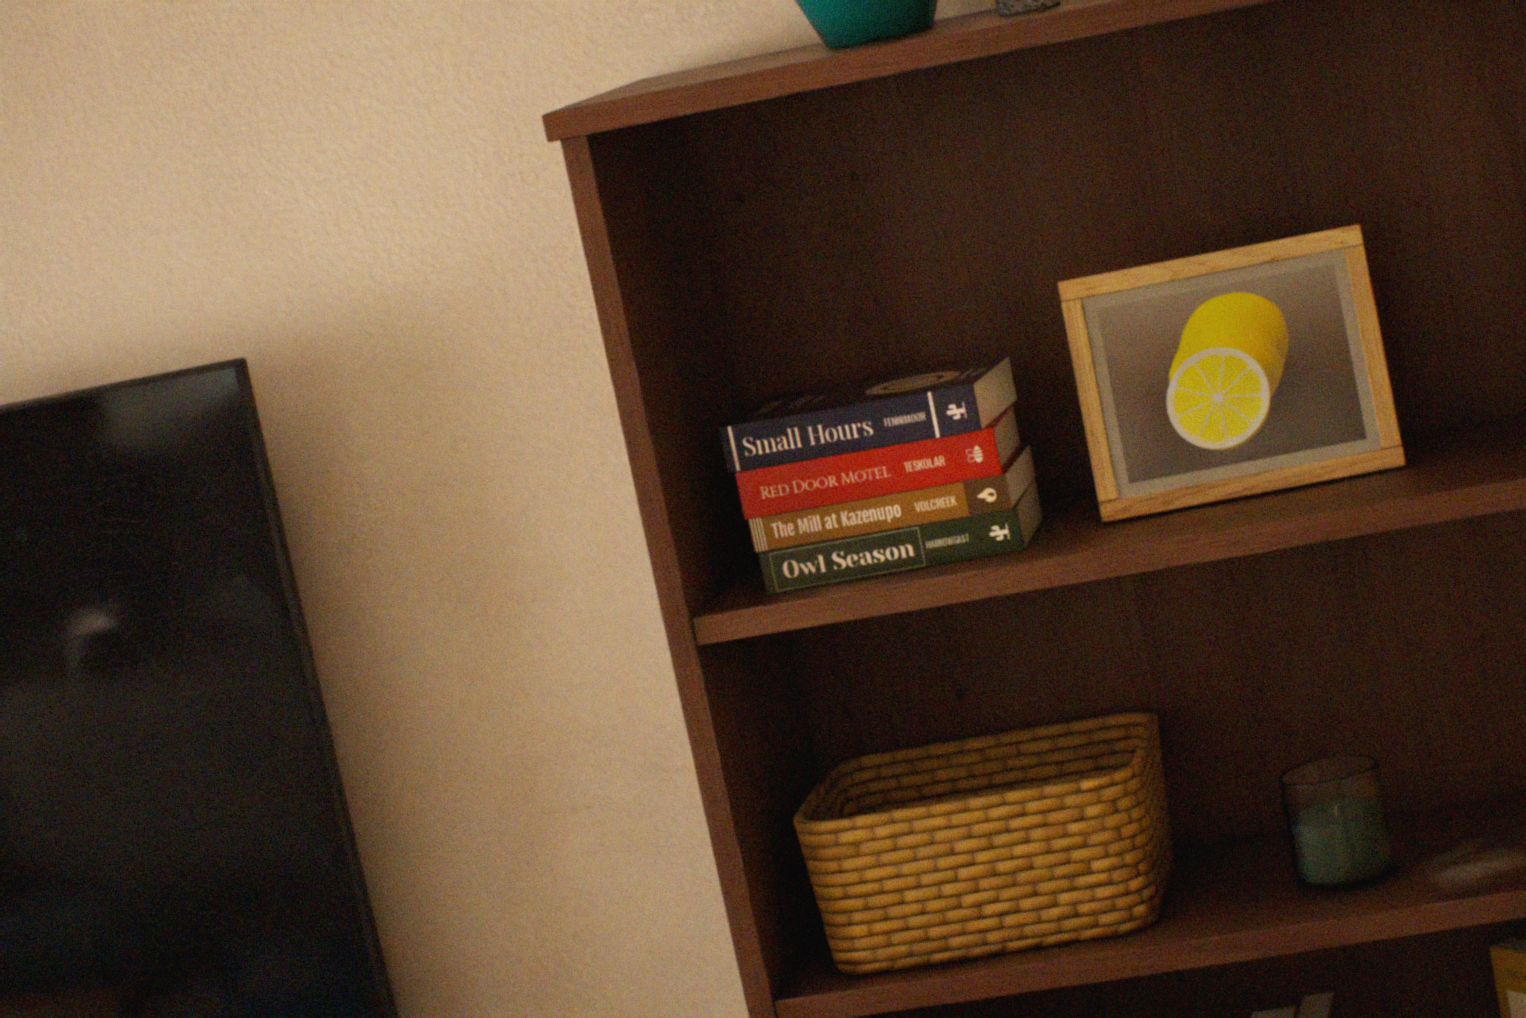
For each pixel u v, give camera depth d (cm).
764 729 320.8
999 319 325.0
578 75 330.8
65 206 342.7
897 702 333.1
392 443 340.5
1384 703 324.3
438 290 337.0
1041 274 323.6
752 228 327.9
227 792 339.5
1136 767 305.9
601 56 330.1
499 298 336.0
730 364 329.7
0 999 348.2
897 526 305.3
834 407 304.8
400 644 343.9
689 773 340.5
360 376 339.9
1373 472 305.6
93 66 339.7
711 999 344.1
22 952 346.8
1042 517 316.9
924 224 324.8
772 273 328.3
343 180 336.9
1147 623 327.3
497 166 333.8
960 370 310.9
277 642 335.8
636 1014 345.9
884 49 292.3
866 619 332.3
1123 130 319.9
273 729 337.5
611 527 337.8
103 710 340.5
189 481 334.8
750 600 307.6
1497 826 314.7
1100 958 303.5
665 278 314.4
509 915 346.6
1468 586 321.0
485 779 344.6
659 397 306.9
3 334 346.3
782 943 315.2
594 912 344.8
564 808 343.6
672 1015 345.2
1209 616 326.1
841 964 312.2
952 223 324.3
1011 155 322.2
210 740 338.9
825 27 304.3
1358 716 325.0
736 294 329.3
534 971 347.1
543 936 346.3
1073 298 308.3
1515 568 319.9
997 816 306.0
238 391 332.3
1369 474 305.1
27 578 339.7
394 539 342.1
